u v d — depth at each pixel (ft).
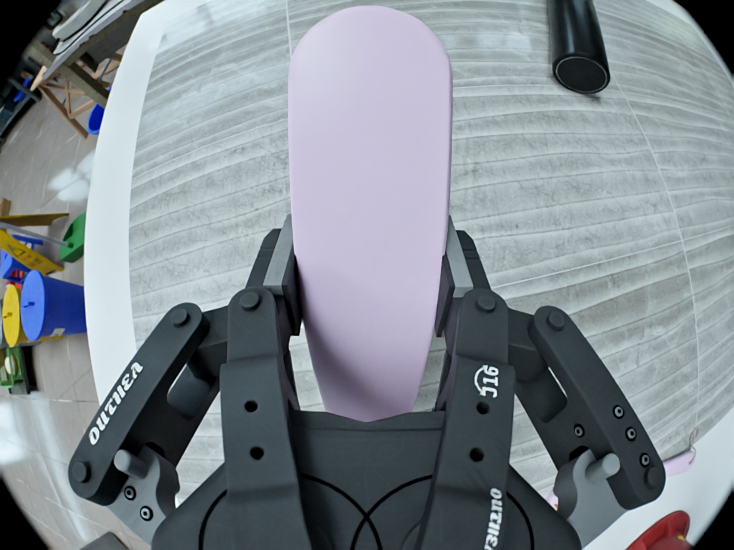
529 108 0.969
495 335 0.233
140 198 1.033
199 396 0.257
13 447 3.821
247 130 1.026
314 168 0.272
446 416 0.182
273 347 0.225
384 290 0.316
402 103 0.250
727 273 0.828
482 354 0.222
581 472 0.171
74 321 3.364
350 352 0.343
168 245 0.998
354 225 0.292
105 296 1.008
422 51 0.231
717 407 0.761
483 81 0.991
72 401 3.790
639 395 0.827
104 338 0.989
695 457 0.751
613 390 0.192
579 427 0.194
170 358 0.212
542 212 0.925
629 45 0.988
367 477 0.165
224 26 1.125
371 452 0.176
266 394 0.181
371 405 0.373
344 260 0.304
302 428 0.187
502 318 0.245
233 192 1.000
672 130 0.922
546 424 0.235
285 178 0.991
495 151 0.957
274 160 1.002
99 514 3.510
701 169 0.891
